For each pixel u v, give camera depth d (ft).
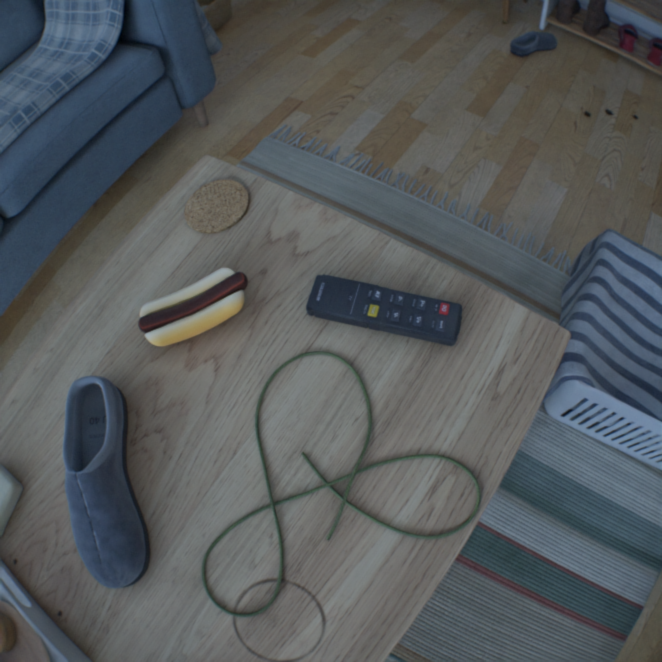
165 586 1.566
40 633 1.317
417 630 2.709
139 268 2.201
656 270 2.815
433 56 5.229
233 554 1.619
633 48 4.998
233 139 4.755
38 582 1.557
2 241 3.207
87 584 1.564
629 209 4.066
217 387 1.913
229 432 1.829
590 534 2.865
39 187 3.195
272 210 2.285
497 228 4.037
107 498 1.545
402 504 1.667
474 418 1.786
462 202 4.182
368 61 5.231
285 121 4.814
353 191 4.291
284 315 2.033
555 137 4.518
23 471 1.784
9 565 1.585
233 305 1.923
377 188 4.285
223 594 1.551
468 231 4.018
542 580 2.768
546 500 3.021
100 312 2.112
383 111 4.784
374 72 5.118
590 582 2.706
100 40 3.247
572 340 2.633
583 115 4.678
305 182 4.379
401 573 1.555
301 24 5.770
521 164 4.358
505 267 3.846
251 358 1.959
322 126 4.734
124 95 3.467
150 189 4.547
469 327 1.951
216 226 2.245
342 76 5.115
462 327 1.953
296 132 4.721
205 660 1.430
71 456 1.648
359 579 1.556
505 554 2.888
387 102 4.850
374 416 1.821
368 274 2.091
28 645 1.366
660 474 2.974
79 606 1.518
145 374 1.958
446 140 4.541
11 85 3.505
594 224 4.006
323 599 1.530
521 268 3.829
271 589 1.555
